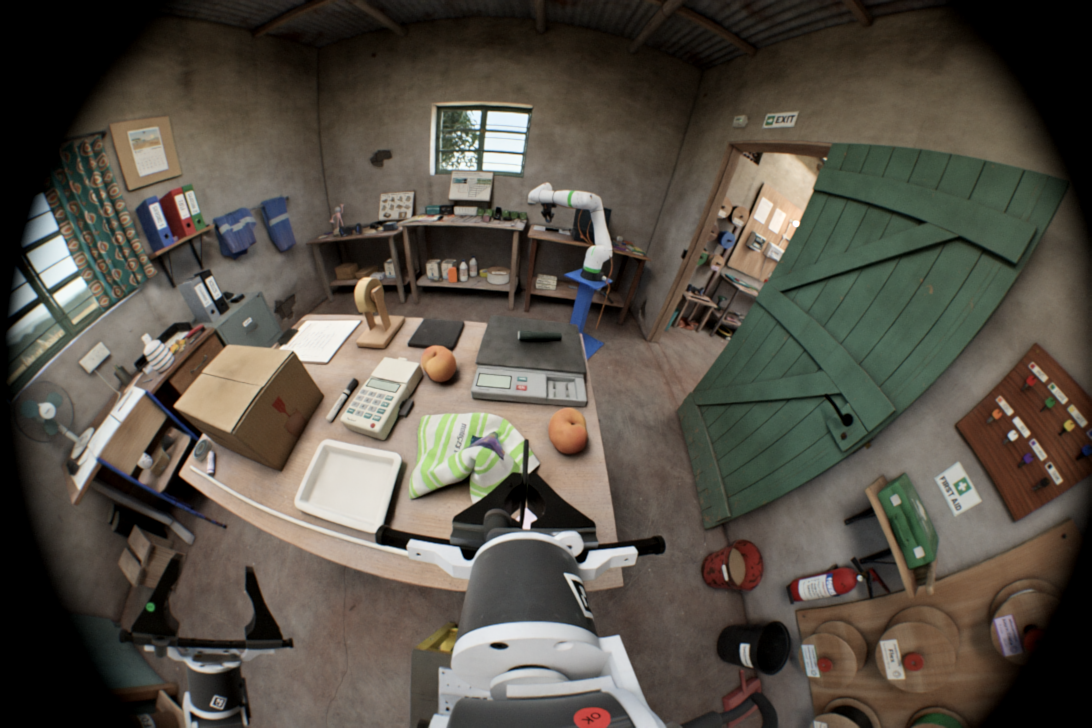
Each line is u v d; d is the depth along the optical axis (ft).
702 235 5.405
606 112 4.805
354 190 5.550
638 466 4.606
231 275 2.717
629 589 2.894
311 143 3.541
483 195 6.302
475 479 1.119
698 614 2.547
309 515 0.843
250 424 0.720
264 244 3.528
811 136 1.638
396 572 0.827
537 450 1.517
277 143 2.407
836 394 1.852
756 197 6.251
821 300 2.137
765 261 8.057
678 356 7.882
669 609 2.645
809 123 1.548
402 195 6.020
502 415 1.662
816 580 1.475
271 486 0.835
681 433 5.412
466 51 3.058
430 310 7.306
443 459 1.226
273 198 3.095
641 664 1.991
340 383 1.534
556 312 8.445
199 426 0.586
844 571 1.200
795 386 2.485
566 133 5.328
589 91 4.315
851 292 1.651
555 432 1.409
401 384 1.521
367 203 6.031
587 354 6.907
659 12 1.469
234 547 1.419
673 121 4.808
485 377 1.757
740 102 2.724
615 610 2.638
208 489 0.559
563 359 2.000
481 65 3.485
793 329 2.597
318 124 3.347
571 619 0.188
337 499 0.967
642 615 2.583
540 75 3.912
